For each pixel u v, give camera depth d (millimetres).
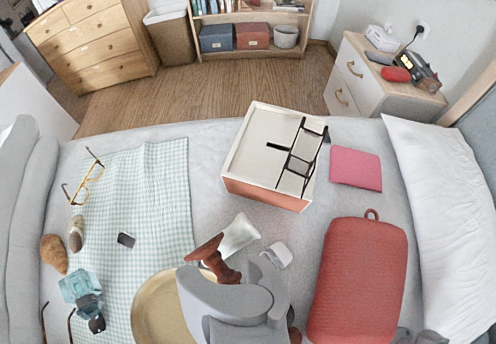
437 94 542
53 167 403
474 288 207
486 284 198
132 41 1045
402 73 510
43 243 280
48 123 892
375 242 298
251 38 1324
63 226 352
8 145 233
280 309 123
